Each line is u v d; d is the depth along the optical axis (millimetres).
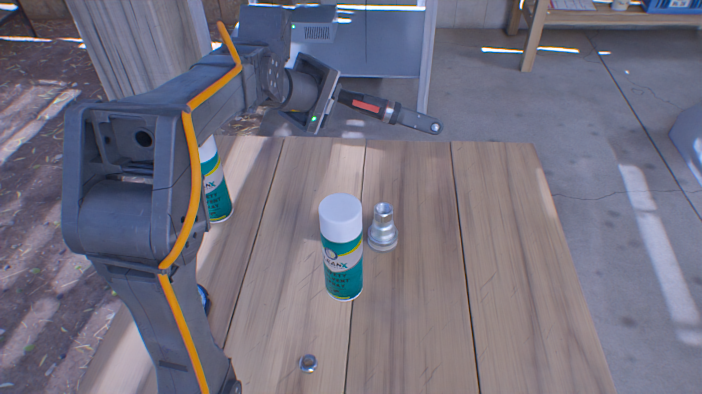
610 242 1898
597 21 2627
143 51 1040
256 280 804
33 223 2018
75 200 358
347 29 2778
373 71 2427
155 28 1001
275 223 898
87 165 380
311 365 687
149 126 377
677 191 2102
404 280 801
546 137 2396
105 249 364
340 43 2653
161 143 345
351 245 679
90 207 359
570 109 2570
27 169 2270
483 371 685
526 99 2647
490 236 868
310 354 699
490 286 789
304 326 740
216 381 505
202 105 419
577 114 2535
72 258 1879
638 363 1536
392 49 2594
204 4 3309
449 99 2659
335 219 646
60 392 1495
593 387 667
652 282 1759
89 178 384
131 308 417
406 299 774
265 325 742
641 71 2842
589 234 1929
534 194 946
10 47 3167
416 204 930
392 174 995
